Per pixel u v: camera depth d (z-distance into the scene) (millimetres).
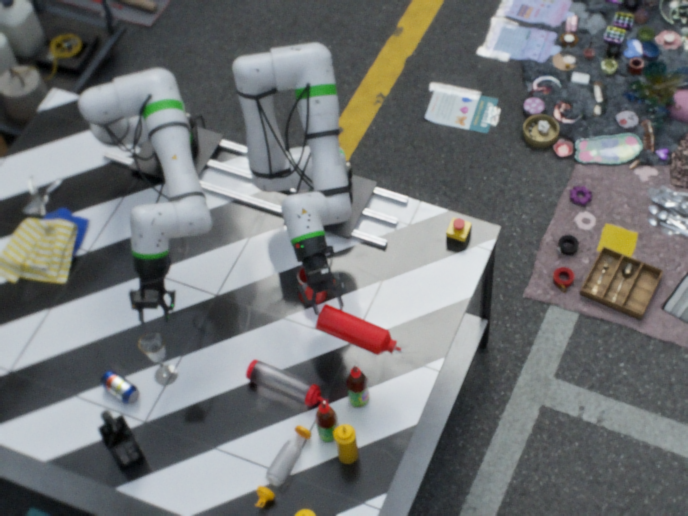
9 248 3704
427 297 3651
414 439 3985
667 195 4818
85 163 3945
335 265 3717
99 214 3826
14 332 3574
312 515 3096
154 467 3327
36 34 5043
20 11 4913
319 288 3285
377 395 3459
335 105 3350
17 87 4777
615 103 5097
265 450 3359
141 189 3884
